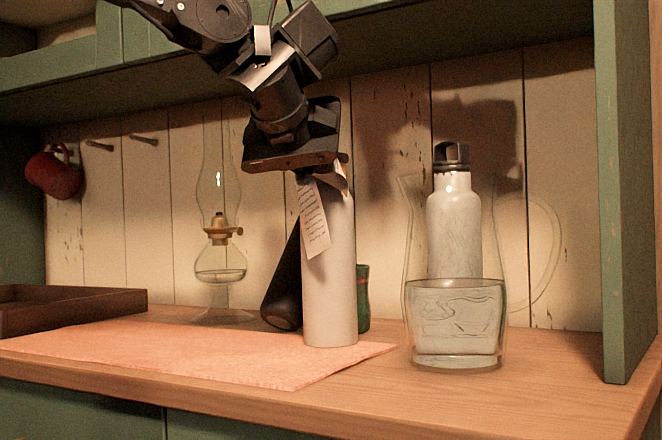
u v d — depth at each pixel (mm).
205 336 936
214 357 789
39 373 819
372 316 1087
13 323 1006
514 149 951
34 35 1564
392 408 574
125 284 1418
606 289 628
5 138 1496
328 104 758
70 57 1033
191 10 622
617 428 503
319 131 724
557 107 917
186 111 1306
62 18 1486
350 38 862
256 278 1220
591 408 555
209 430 686
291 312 941
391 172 1061
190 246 1310
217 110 1261
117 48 971
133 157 1394
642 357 732
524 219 946
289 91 674
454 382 654
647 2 851
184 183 1314
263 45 649
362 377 687
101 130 1448
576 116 903
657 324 863
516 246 953
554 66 918
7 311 998
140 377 723
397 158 1054
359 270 933
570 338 856
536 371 688
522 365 716
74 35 1492
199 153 1290
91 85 1100
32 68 1088
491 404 576
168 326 1040
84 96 1193
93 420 789
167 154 1338
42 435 846
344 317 832
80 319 1113
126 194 1409
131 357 808
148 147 1368
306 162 719
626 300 638
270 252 1200
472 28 833
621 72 644
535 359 743
